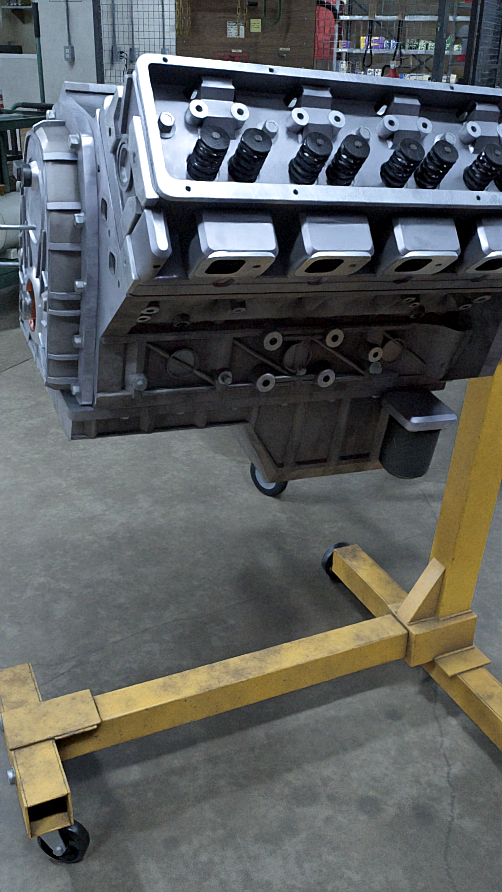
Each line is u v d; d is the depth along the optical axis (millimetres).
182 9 6456
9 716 1335
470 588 1589
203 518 2260
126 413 1050
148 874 1282
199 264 811
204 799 1412
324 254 843
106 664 1717
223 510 2302
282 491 2355
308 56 6370
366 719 1590
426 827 1370
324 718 1590
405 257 888
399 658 1585
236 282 876
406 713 1606
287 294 938
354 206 858
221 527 2219
